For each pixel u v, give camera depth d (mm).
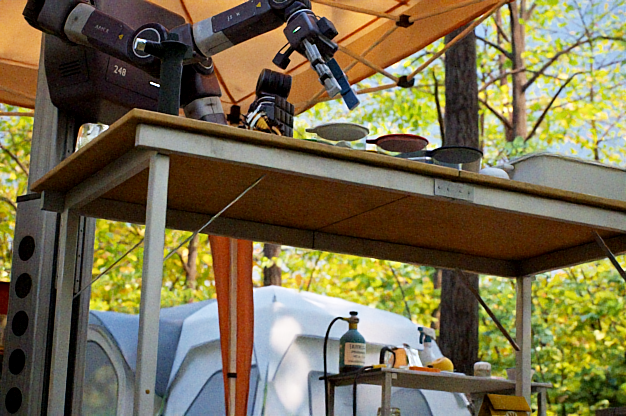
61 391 2517
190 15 5529
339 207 2666
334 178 2287
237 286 5940
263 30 2575
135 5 2942
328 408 4740
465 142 16038
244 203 2664
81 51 2861
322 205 2655
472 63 16334
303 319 9777
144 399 2074
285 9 2513
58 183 2558
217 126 2171
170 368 10470
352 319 4787
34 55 5553
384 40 4981
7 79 5603
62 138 2995
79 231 2995
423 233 2878
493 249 3018
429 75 30499
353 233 2906
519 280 3117
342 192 2542
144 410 2070
